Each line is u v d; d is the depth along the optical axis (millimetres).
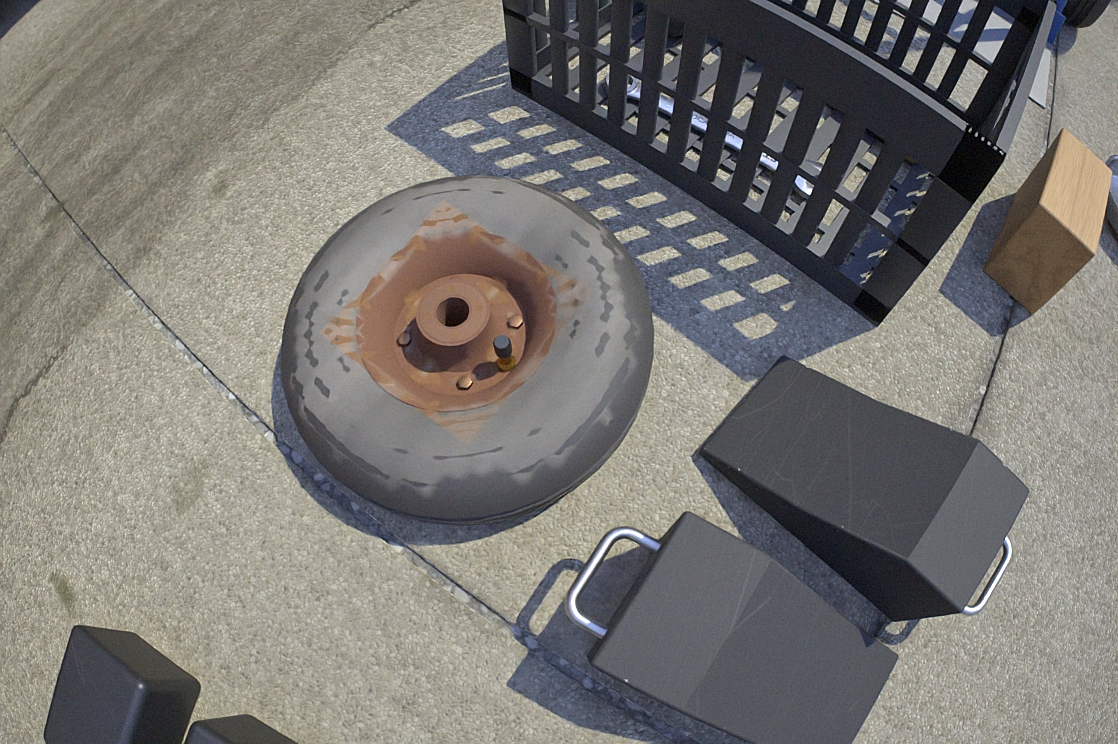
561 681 405
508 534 448
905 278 438
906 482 370
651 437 474
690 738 390
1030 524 428
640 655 322
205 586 431
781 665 344
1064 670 371
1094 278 521
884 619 412
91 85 685
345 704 398
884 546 348
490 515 406
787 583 346
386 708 398
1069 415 463
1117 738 329
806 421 439
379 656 413
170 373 504
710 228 544
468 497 392
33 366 511
